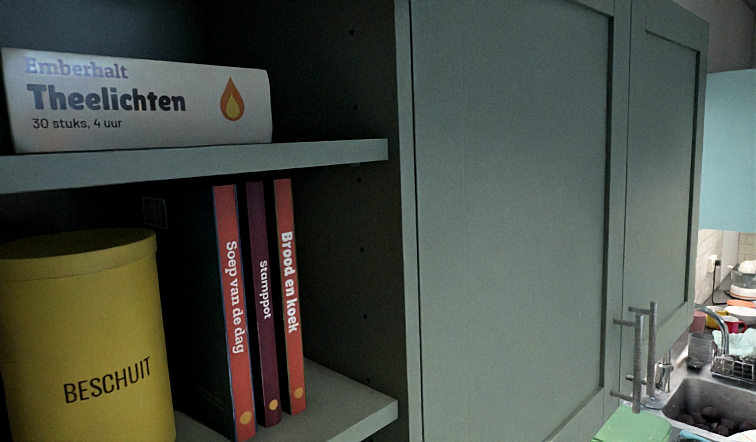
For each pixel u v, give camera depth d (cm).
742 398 188.5
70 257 30.8
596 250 74.2
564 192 64.6
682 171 106.7
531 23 55.4
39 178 23.7
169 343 45.7
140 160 26.9
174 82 35.1
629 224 81.7
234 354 37.7
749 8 322.0
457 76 44.9
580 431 73.0
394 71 39.3
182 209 39.7
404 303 42.0
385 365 44.8
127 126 32.9
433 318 44.9
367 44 41.0
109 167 25.8
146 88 33.7
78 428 32.2
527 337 60.2
